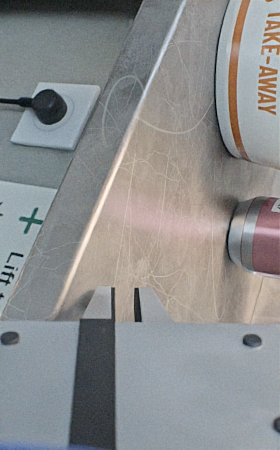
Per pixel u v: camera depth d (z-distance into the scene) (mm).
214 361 178
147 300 253
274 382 170
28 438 145
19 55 797
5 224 660
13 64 792
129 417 154
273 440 148
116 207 277
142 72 293
